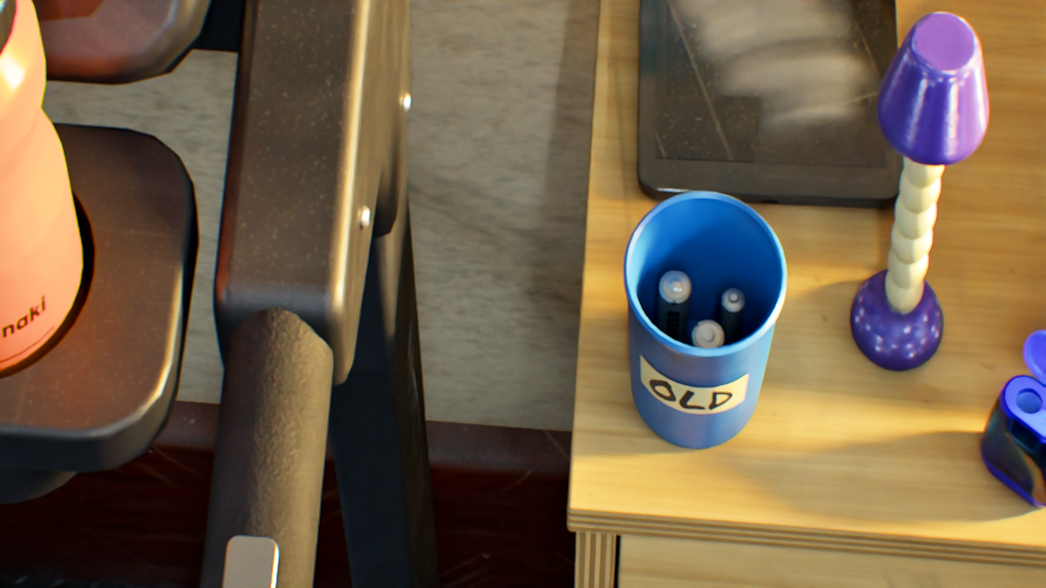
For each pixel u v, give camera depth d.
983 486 1.163
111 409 0.939
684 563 1.208
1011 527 1.154
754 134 1.240
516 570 2.072
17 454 0.945
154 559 2.104
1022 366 1.192
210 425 1.984
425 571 1.522
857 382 1.188
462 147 1.746
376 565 1.449
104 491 2.034
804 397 1.184
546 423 1.977
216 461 0.953
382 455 1.336
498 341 1.904
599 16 1.284
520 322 1.885
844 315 1.204
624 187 1.237
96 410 0.939
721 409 1.145
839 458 1.169
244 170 0.976
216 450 0.957
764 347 1.130
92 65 0.978
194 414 1.988
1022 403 1.141
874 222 1.228
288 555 0.933
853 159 1.233
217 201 1.810
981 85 1.073
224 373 0.968
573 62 1.675
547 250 1.821
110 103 1.741
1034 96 1.262
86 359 0.949
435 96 1.710
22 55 0.870
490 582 2.088
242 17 1.004
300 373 0.956
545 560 2.057
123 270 0.967
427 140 1.743
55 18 0.976
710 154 1.234
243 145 0.980
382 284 1.194
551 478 1.974
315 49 0.992
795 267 1.216
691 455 1.170
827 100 1.249
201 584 0.939
